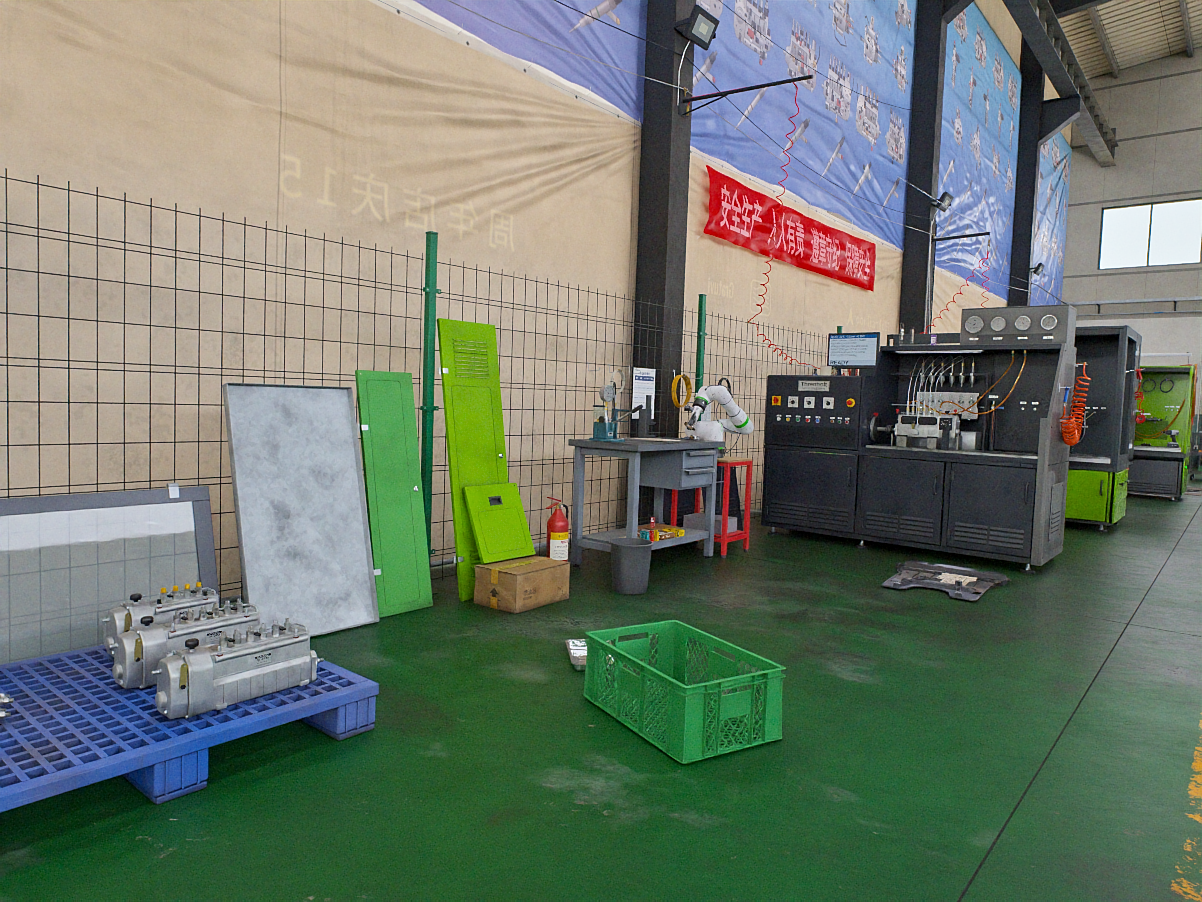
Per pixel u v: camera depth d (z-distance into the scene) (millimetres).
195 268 3663
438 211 4702
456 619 3789
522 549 4322
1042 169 16755
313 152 4058
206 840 1880
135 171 3433
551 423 5606
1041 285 17536
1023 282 15277
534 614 3923
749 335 7704
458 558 4121
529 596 3990
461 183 4816
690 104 6034
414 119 4521
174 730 2139
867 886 1791
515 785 2198
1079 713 2873
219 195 3714
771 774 2316
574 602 4179
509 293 5207
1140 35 17077
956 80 11963
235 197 3773
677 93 5894
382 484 3855
